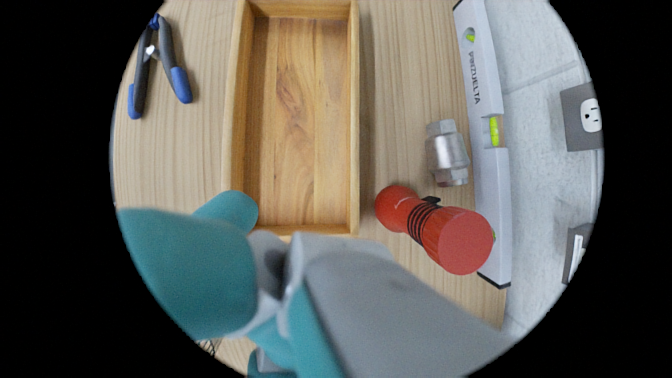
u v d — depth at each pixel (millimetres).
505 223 273
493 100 279
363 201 297
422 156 314
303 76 282
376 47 312
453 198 318
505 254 271
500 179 275
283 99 276
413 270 303
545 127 279
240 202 82
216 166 269
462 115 328
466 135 327
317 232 243
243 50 246
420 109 317
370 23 312
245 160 265
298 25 284
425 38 326
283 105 276
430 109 320
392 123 309
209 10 276
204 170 266
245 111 264
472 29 311
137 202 247
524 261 313
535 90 290
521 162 324
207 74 272
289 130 275
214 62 274
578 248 189
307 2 256
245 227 81
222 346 253
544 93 275
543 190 285
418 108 317
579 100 191
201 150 266
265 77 274
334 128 284
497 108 280
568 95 204
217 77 274
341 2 258
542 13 252
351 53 251
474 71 305
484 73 285
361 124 302
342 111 287
